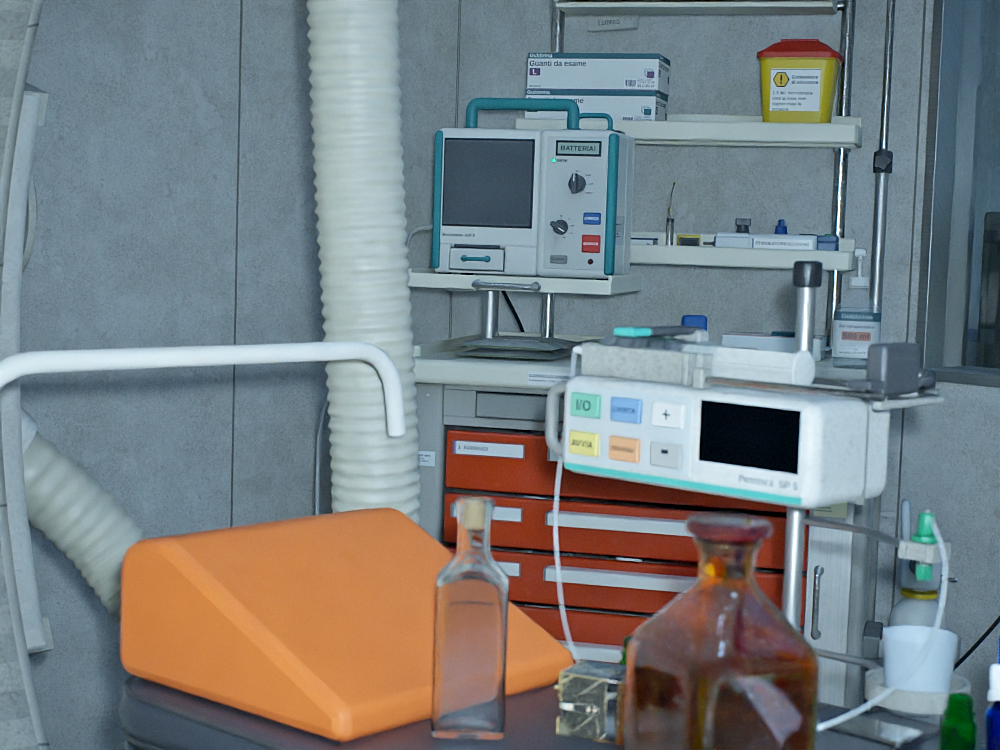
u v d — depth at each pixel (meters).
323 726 1.067
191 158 3.486
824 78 2.956
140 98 3.384
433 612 1.209
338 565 1.222
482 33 3.971
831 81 2.963
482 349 2.837
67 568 3.349
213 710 1.135
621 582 2.682
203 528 3.588
